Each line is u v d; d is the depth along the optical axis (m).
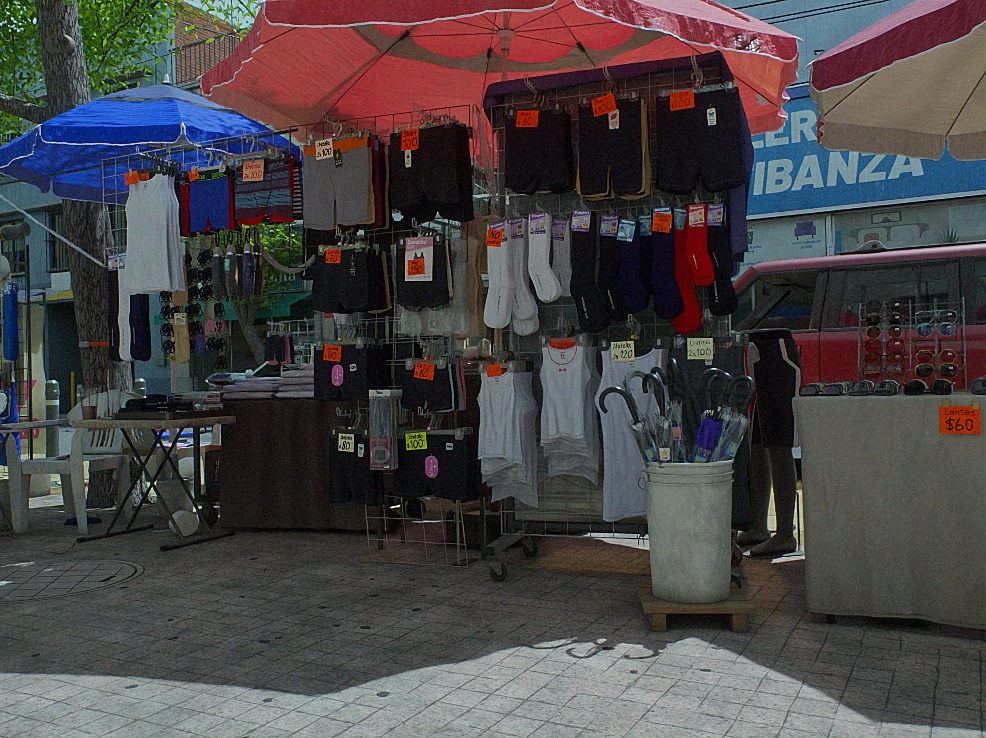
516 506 3.870
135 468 6.273
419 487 3.821
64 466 5.045
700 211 3.468
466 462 3.722
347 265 3.943
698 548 2.909
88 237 6.252
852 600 2.876
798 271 6.795
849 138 4.361
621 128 3.537
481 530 4.085
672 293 3.498
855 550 2.868
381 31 4.784
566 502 3.800
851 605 2.877
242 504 4.931
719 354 3.306
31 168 5.694
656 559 2.994
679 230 3.547
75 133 4.764
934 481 2.752
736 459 3.271
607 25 4.750
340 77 4.973
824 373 6.558
